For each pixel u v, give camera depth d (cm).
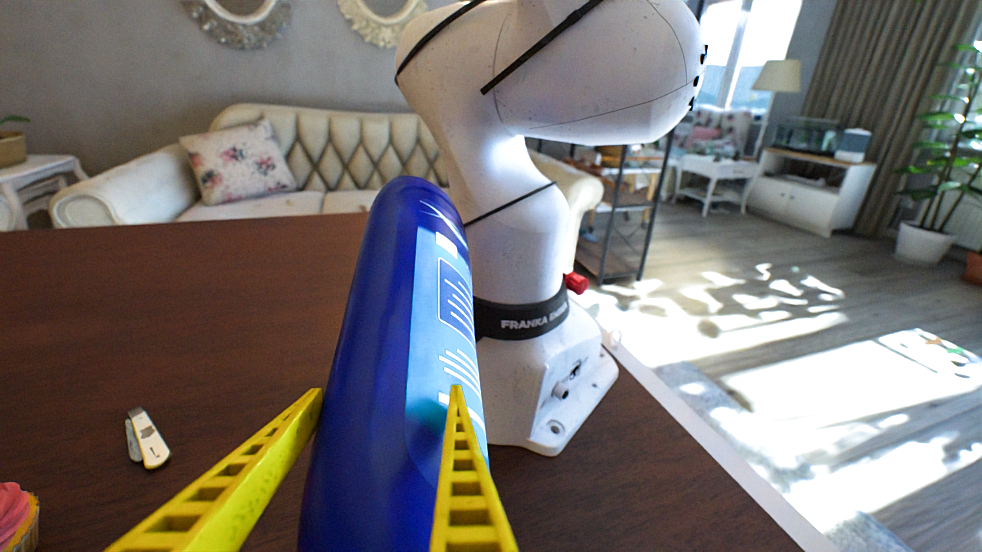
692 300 205.2
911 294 228.1
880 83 307.4
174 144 205.6
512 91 26.3
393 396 13.3
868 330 188.4
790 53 394.7
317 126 211.5
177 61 200.5
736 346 169.6
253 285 56.0
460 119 29.6
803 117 359.6
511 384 32.8
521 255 29.9
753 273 241.9
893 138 302.0
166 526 8.5
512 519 28.1
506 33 25.8
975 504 107.8
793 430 128.1
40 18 179.1
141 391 36.9
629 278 224.8
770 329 183.8
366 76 231.9
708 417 129.9
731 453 34.8
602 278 211.6
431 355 15.3
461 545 7.6
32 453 30.5
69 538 25.3
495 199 29.5
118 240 67.0
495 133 30.8
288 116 207.1
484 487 9.0
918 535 98.9
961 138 247.9
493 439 33.7
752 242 294.3
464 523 8.4
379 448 11.9
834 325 190.7
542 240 29.9
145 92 200.3
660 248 271.3
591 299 197.9
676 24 21.6
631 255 256.5
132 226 72.9
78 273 56.1
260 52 210.9
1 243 63.3
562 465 32.4
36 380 37.3
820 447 122.4
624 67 22.1
